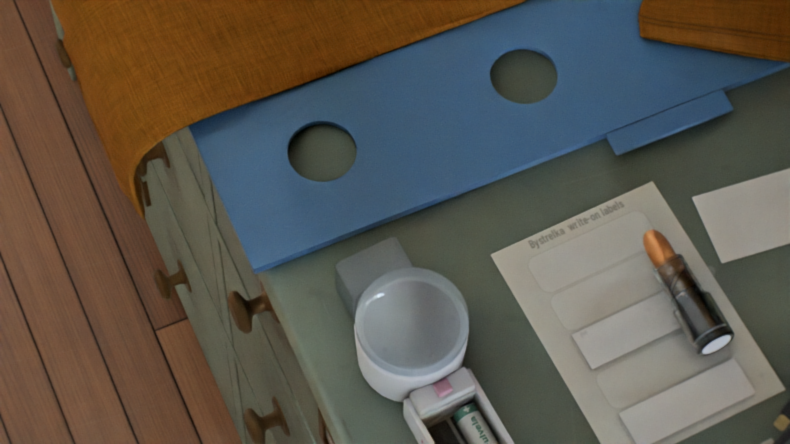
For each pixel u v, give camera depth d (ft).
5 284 6.761
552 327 3.822
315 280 3.865
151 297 6.743
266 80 4.015
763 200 3.947
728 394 3.754
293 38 4.067
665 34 4.074
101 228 6.860
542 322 3.826
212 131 3.984
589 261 3.886
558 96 4.026
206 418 6.546
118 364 6.631
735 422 3.737
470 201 3.946
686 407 3.741
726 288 3.863
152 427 6.530
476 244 3.903
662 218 3.930
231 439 6.513
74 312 6.716
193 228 5.192
